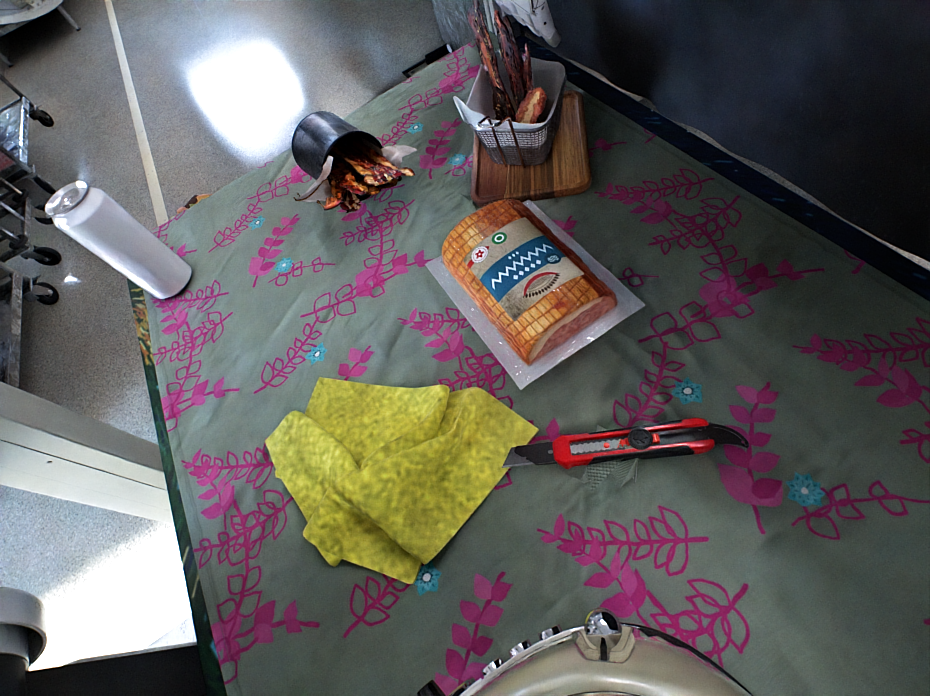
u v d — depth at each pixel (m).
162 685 0.456
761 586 0.358
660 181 0.576
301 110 2.423
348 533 0.440
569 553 0.399
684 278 0.503
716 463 0.407
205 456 0.534
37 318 2.079
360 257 0.633
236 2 3.363
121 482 1.038
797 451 0.397
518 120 0.581
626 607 0.371
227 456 0.527
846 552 0.356
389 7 2.763
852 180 0.464
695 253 0.515
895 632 0.328
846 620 0.337
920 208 0.426
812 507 0.375
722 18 0.489
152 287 0.653
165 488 1.126
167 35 3.362
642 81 0.643
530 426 0.458
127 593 1.344
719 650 0.345
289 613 0.428
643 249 0.533
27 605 0.391
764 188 0.537
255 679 0.408
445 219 0.631
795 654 0.334
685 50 0.545
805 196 1.466
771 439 0.406
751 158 0.558
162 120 2.732
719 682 0.207
